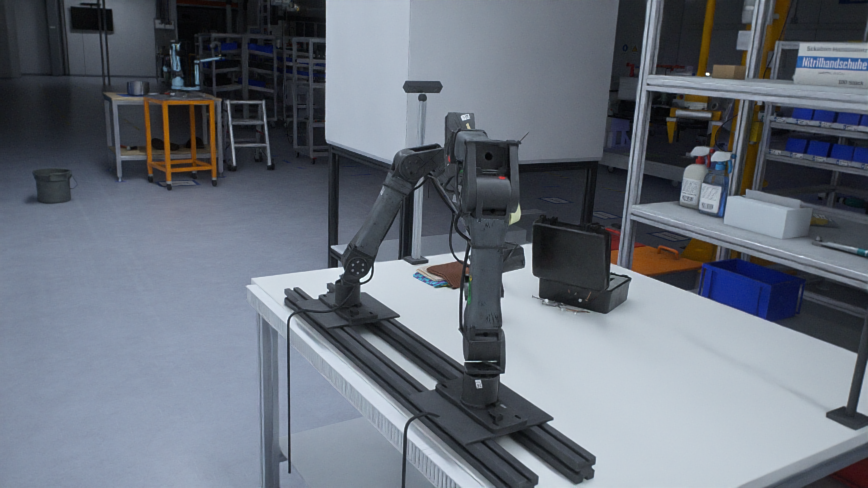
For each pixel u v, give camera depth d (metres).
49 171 6.340
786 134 4.329
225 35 11.575
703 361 1.647
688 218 2.455
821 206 3.874
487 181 1.193
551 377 1.528
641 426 1.342
